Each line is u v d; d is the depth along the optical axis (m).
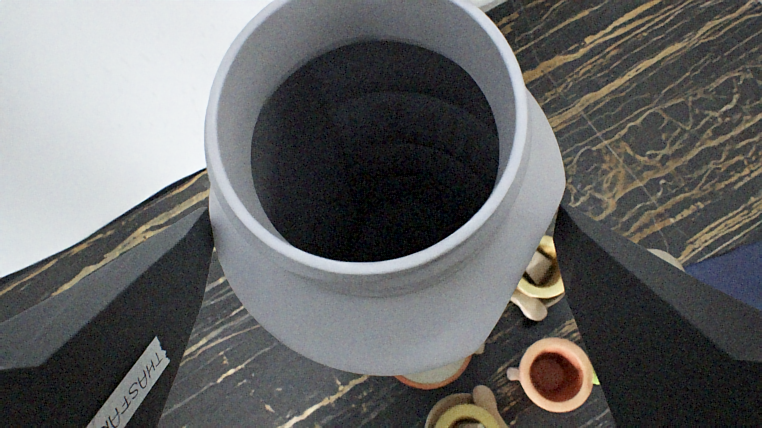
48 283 0.525
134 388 0.096
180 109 0.447
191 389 0.487
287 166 0.168
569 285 0.118
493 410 0.448
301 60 0.105
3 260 0.503
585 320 0.112
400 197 0.315
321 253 0.266
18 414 0.070
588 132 0.526
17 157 0.398
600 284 0.105
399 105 0.185
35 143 0.397
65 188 0.458
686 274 0.093
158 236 0.111
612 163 0.516
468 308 0.110
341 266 0.079
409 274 0.083
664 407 0.089
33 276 0.528
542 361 0.462
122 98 0.404
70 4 0.316
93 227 0.529
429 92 0.171
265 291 0.115
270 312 0.118
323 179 0.208
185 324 0.114
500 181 0.080
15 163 0.402
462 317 0.110
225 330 0.500
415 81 0.165
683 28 0.549
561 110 0.534
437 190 0.283
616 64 0.544
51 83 0.362
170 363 0.109
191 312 0.116
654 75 0.537
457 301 0.107
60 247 0.527
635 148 0.518
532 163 0.112
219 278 0.514
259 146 0.143
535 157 0.114
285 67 0.103
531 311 0.467
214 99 0.086
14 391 0.069
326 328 0.112
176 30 0.376
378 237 0.319
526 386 0.429
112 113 0.415
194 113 0.461
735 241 0.487
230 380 0.487
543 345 0.436
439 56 0.146
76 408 0.081
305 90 0.151
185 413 0.482
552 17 0.564
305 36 0.099
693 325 0.080
